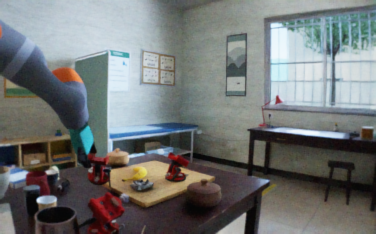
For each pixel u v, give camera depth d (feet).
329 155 9.857
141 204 2.758
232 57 13.013
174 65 15.010
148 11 13.227
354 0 8.831
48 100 2.207
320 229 6.256
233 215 3.148
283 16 11.252
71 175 3.692
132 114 12.886
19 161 7.785
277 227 6.571
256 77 12.156
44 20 9.069
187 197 2.819
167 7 14.300
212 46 13.884
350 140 7.486
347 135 8.380
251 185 3.537
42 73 2.115
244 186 3.499
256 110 12.215
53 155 8.859
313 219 6.894
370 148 7.131
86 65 9.404
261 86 11.993
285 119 11.214
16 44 1.926
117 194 3.081
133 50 12.669
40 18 8.932
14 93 8.406
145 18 13.108
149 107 13.751
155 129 11.546
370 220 6.414
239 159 12.924
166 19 14.308
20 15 8.310
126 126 12.344
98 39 11.076
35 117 9.115
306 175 10.524
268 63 12.042
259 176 11.417
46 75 2.138
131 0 12.299
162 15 14.042
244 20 12.454
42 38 9.092
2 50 1.828
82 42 10.475
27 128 8.882
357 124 9.062
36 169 9.125
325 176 9.961
